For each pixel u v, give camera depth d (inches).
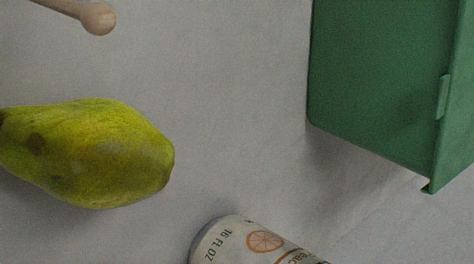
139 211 16.51
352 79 19.37
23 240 13.93
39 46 12.73
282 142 20.76
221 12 16.55
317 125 21.10
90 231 15.39
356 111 19.67
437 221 28.64
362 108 19.47
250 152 19.54
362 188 26.64
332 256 26.60
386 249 26.99
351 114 19.84
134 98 15.14
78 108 12.25
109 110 12.27
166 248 17.85
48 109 12.24
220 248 17.82
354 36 18.80
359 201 26.81
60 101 13.54
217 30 16.65
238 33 17.34
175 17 15.35
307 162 22.42
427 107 17.88
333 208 25.13
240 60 17.77
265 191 20.90
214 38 16.66
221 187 18.95
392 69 18.27
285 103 20.18
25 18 12.30
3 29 12.03
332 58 19.64
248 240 17.81
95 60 13.91
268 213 21.47
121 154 11.86
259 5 17.66
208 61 16.76
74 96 13.78
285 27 18.91
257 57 18.32
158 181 12.64
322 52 19.83
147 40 14.89
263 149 20.04
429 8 16.86
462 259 26.45
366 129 19.63
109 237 15.96
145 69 15.12
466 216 28.96
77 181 11.69
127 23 14.27
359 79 19.19
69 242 14.98
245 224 18.54
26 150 11.73
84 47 13.58
